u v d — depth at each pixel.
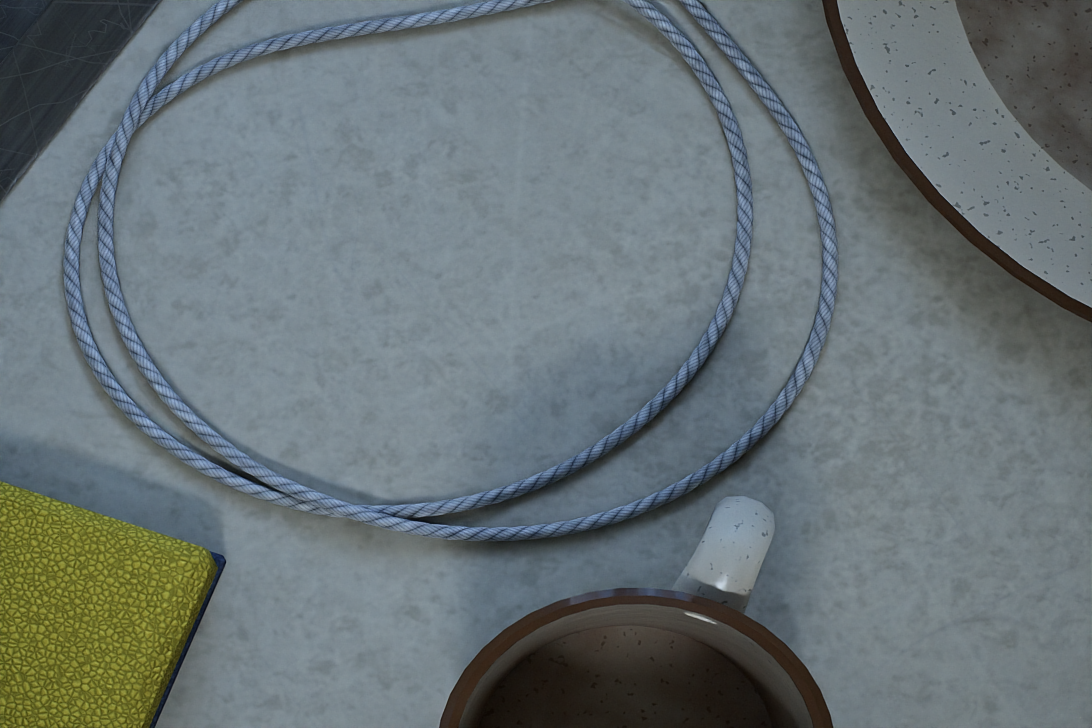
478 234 0.638
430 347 0.632
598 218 0.639
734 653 0.582
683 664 0.610
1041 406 0.629
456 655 0.617
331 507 0.617
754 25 0.649
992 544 0.622
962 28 0.635
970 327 0.633
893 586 0.620
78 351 0.632
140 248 0.638
